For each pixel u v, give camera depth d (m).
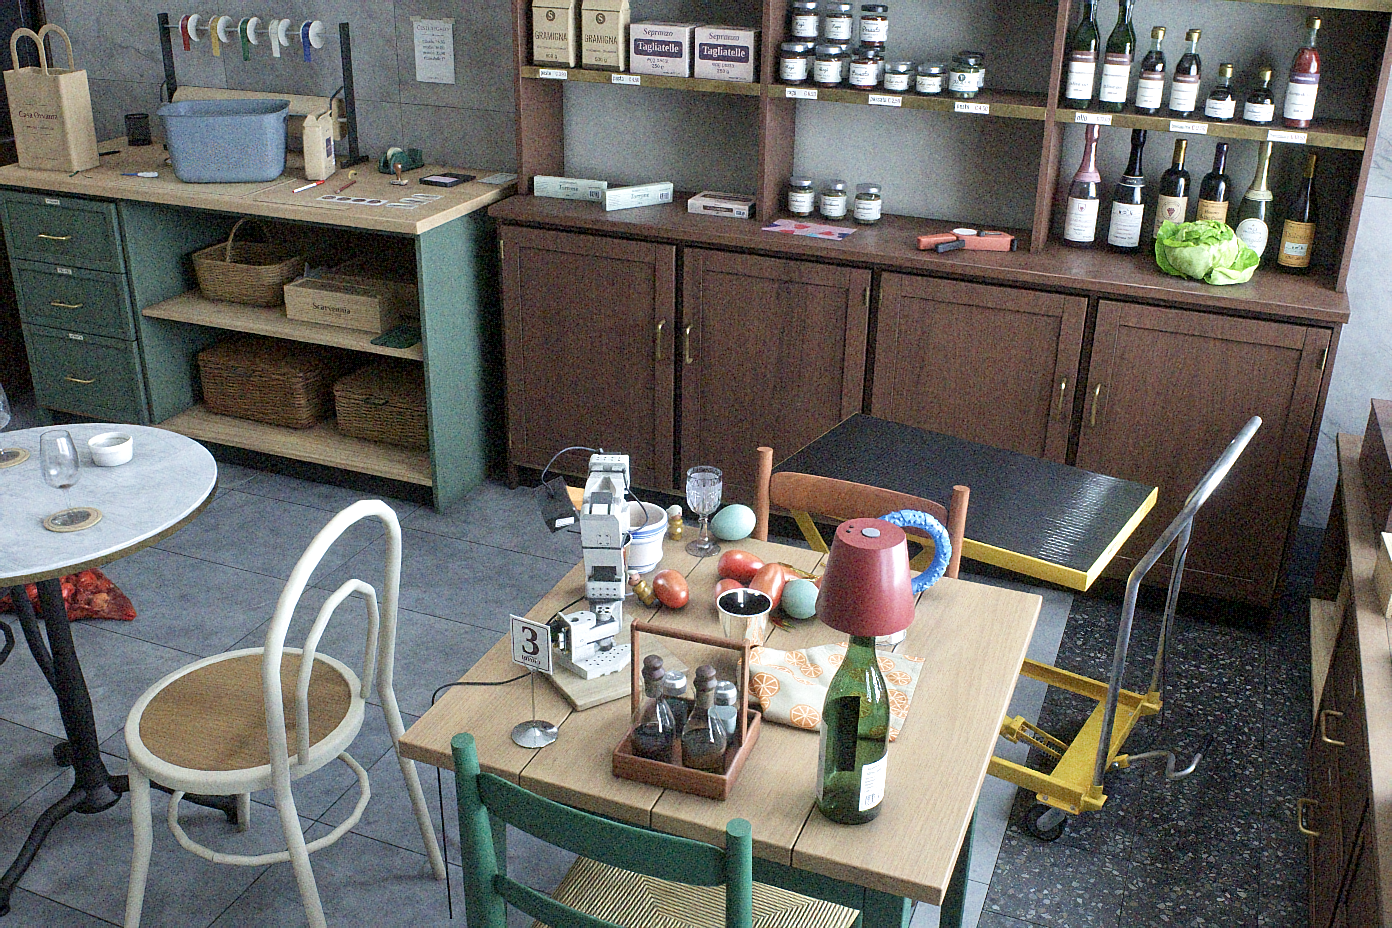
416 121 4.259
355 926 2.458
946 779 1.675
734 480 3.843
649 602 2.042
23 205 4.145
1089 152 3.404
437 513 4.009
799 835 1.582
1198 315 3.178
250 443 4.192
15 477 2.433
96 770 2.611
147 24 4.505
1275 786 2.882
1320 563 3.418
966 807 1.626
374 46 4.210
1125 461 3.389
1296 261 3.290
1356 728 2.271
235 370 4.277
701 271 3.623
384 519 2.206
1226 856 2.674
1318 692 3.057
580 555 3.794
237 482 4.187
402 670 3.241
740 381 3.713
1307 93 3.062
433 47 4.128
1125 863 2.653
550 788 1.660
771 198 3.701
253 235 4.599
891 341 3.496
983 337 3.404
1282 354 3.144
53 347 4.336
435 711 1.789
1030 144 3.567
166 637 3.352
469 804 1.580
